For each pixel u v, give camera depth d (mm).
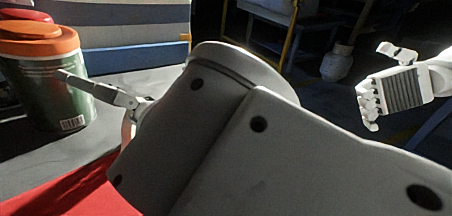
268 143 93
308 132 93
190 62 147
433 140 2177
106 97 228
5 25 438
